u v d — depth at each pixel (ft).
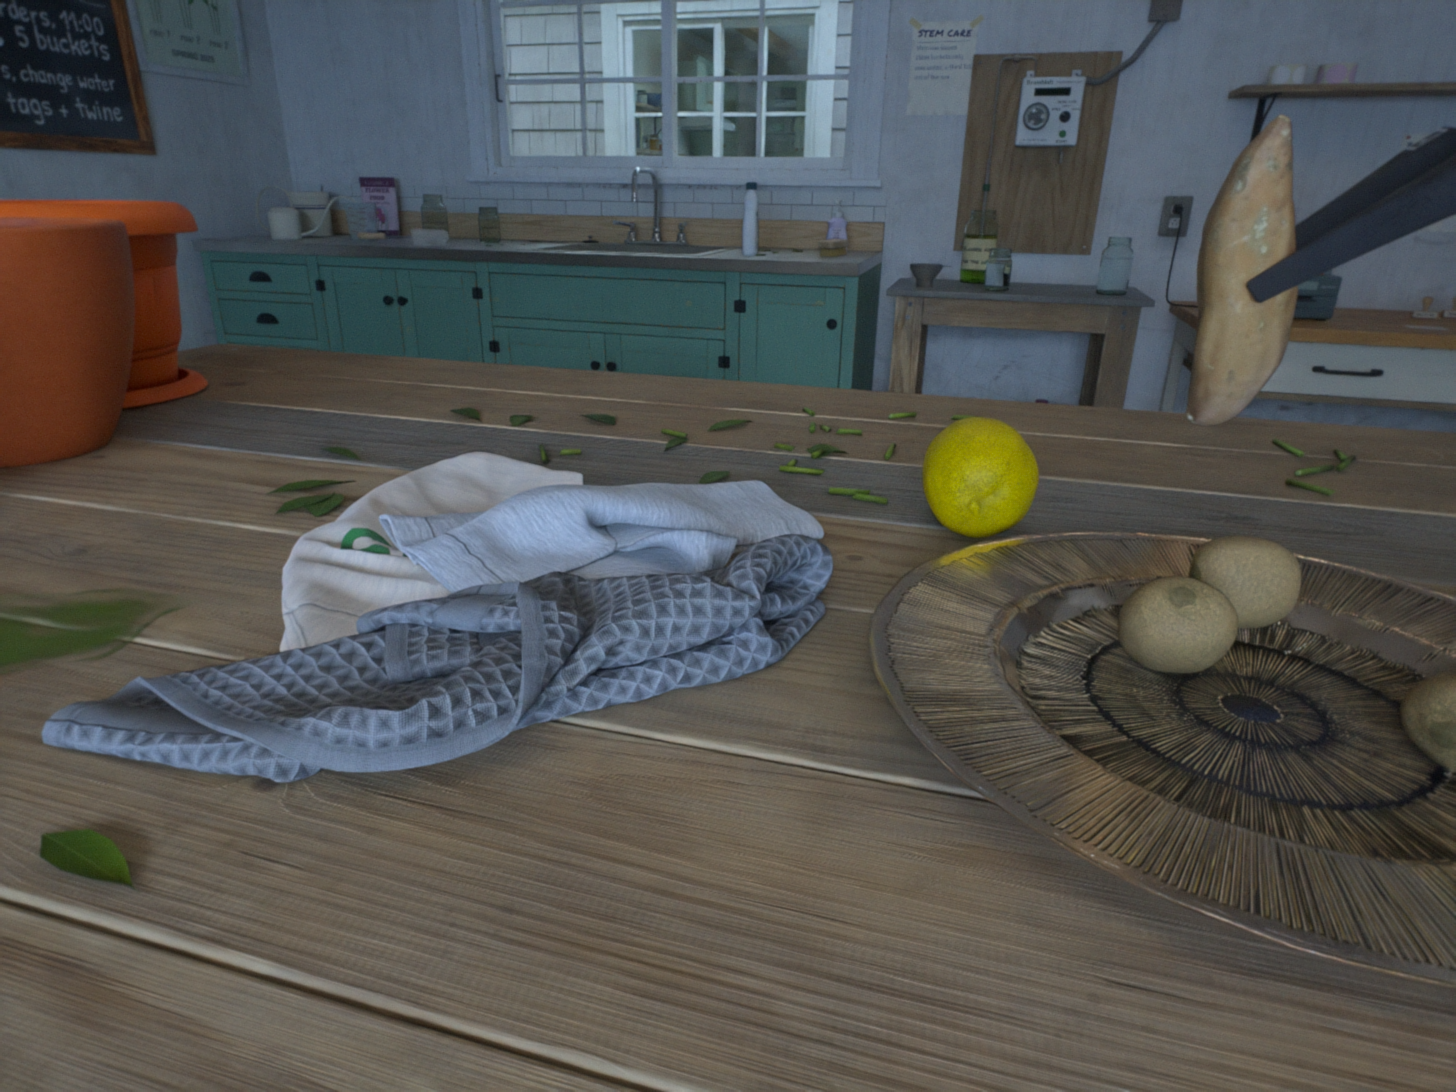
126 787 1.073
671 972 0.830
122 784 1.078
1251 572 1.391
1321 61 8.770
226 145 11.320
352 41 11.485
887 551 1.812
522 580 1.525
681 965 0.838
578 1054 0.751
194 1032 0.765
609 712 1.241
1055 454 2.507
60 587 1.598
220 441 2.514
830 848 0.990
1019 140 9.431
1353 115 8.847
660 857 0.973
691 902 0.912
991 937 0.875
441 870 0.950
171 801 1.050
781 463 2.387
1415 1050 0.765
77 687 1.283
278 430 2.635
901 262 10.534
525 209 11.593
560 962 0.839
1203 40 8.977
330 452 2.426
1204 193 9.432
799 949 0.858
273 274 10.748
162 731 1.113
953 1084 0.730
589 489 1.676
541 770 1.116
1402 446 2.641
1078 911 0.908
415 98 11.514
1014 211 9.946
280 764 1.049
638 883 0.936
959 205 10.083
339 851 0.975
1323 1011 0.800
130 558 1.725
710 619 1.267
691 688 1.304
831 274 8.809
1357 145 8.922
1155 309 9.949
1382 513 2.074
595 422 2.778
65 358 2.182
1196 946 0.868
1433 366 7.824
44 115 9.110
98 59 9.581
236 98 11.385
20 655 1.364
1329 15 8.630
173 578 1.641
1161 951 0.862
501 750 1.154
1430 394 7.904
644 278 9.459
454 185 11.780
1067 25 9.255
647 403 3.034
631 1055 0.750
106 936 0.862
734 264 9.045
